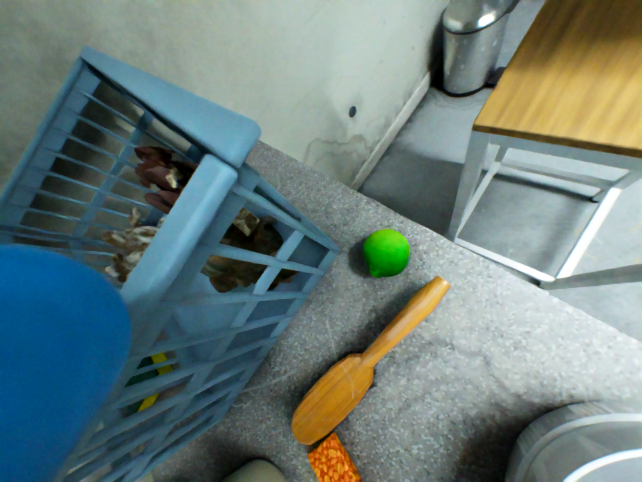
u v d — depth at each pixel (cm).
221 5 50.2
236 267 27.8
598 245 82.9
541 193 94.5
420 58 111.2
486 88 115.7
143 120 46.7
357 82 90.6
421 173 120.5
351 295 30.2
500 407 20.9
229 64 57.1
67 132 41.0
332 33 72.0
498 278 23.4
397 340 22.9
